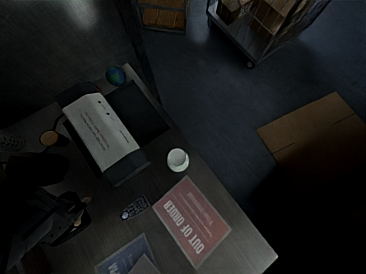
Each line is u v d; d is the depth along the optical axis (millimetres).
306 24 1606
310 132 1488
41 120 582
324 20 1828
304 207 1329
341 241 1204
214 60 1705
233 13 1511
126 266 467
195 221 496
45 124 579
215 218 499
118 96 573
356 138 1474
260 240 487
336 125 1506
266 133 1480
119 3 590
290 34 1578
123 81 591
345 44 1745
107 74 564
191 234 487
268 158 1429
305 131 1490
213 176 533
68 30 561
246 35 1579
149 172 535
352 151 1444
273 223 1295
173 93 1600
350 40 1758
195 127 1504
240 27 1604
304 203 1336
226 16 1520
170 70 1671
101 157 472
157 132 538
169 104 1567
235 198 1338
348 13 1849
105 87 620
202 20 1839
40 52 565
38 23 505
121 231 490
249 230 493
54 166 482
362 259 1137
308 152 1439
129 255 474
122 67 645
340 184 1379
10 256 241
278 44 1550
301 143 1460
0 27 468
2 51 509
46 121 582
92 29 600
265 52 1528
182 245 480
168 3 1559
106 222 497
